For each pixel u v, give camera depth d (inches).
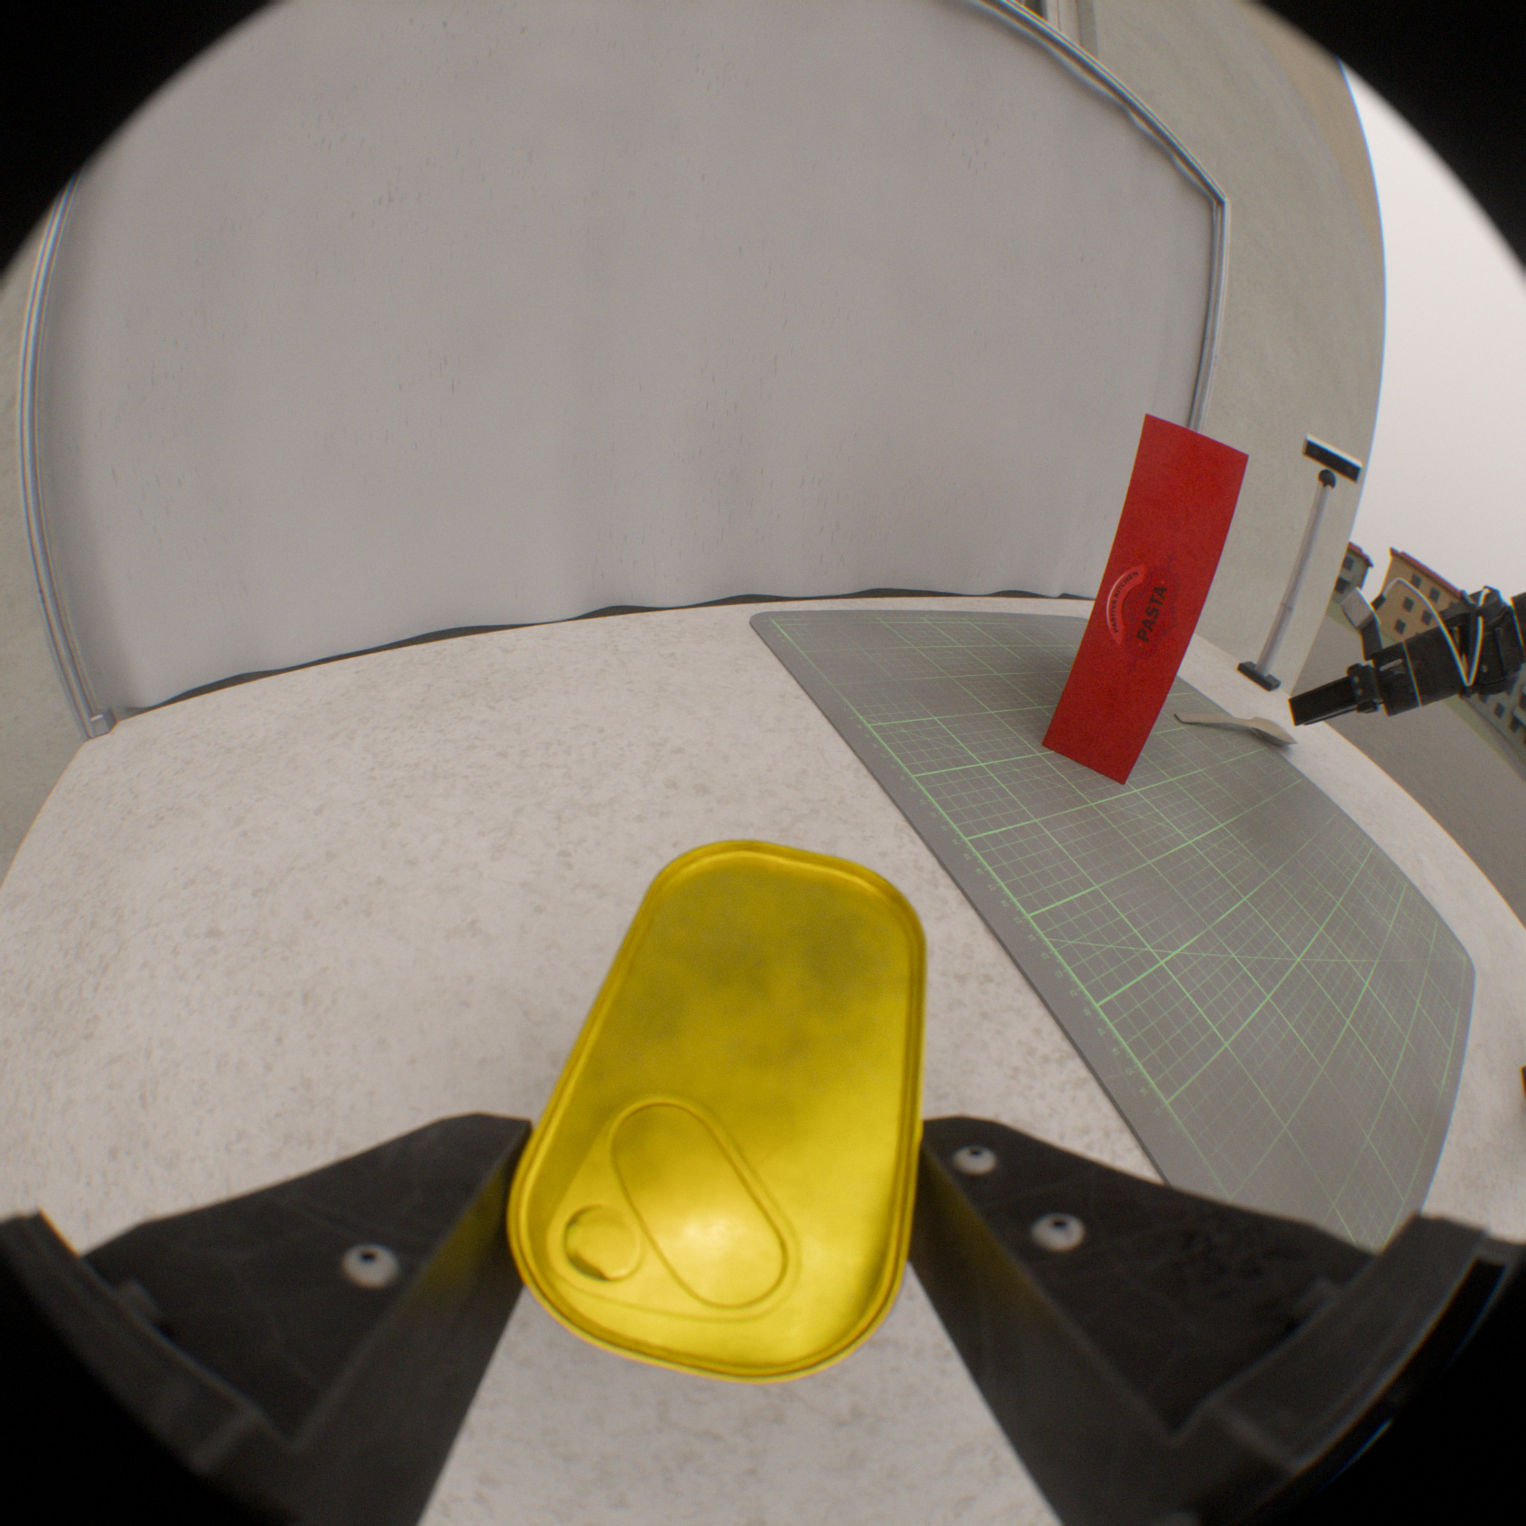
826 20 6.11
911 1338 3.59
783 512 18.02
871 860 9.49
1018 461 20.33
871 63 7.67
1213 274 16.11
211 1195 2.95
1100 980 7.49
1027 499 22.36
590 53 5.57
